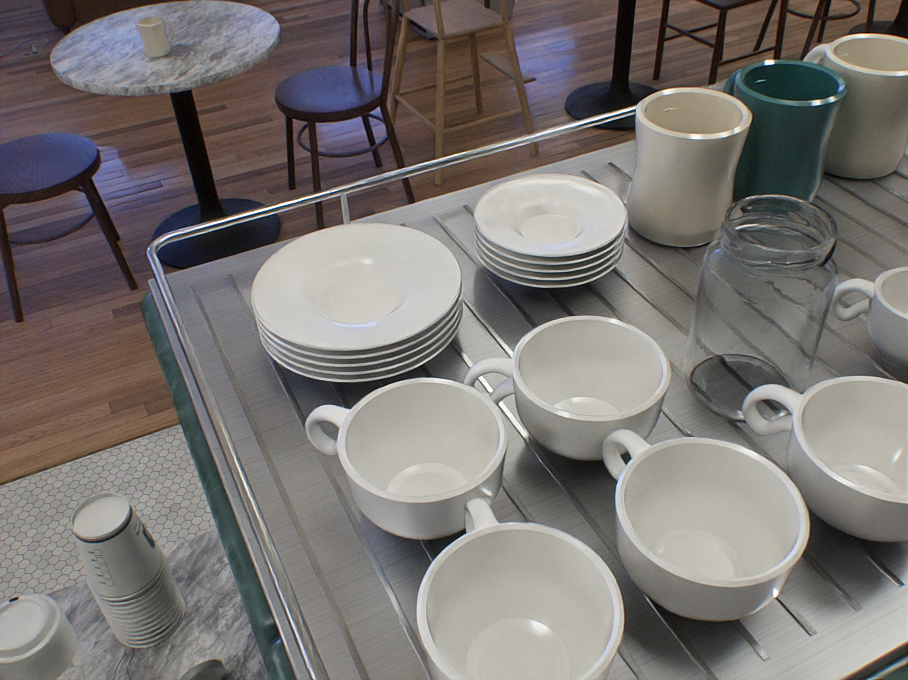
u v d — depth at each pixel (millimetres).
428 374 591
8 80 4455
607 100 3902
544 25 4751
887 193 746
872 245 688
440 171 3458
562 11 4901
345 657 436
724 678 420
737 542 464
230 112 4072
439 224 735
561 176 695
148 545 900
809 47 4007
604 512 498
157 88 2521
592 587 410
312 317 578
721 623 442
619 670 425
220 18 2908
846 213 722
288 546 489
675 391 571
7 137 3962
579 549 408
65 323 2899
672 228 682
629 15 3659
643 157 668
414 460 518
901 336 548
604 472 521
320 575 471
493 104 4032
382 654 436
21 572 2144
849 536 478
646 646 434
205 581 1018
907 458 493
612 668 426
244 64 2618
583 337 545
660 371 507
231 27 2842
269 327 562
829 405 495
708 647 432
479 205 666
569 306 644
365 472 498
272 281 604
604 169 795
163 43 2658
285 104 3056
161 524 2241
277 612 457
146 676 930
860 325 615
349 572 474
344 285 620
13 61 4646
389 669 430
